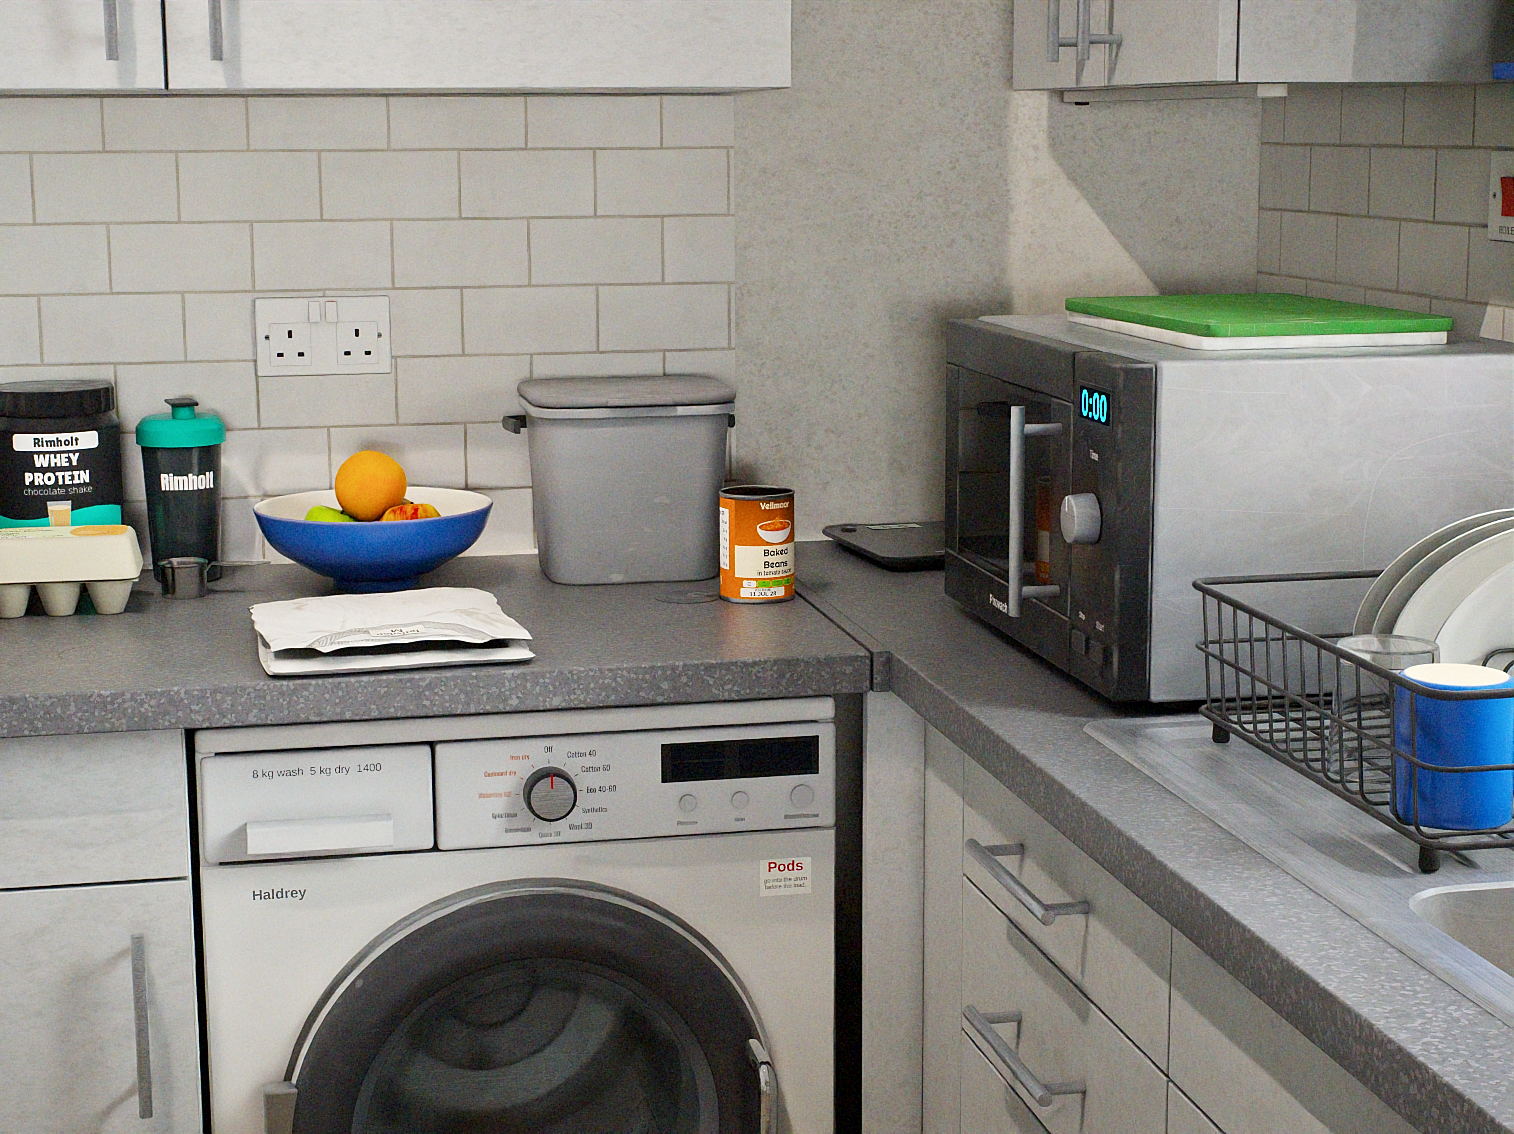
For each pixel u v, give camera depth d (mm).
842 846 2986
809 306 2869
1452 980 1408
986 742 2019
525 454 2819
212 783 2273
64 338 2694
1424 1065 1289
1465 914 1584
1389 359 2029
